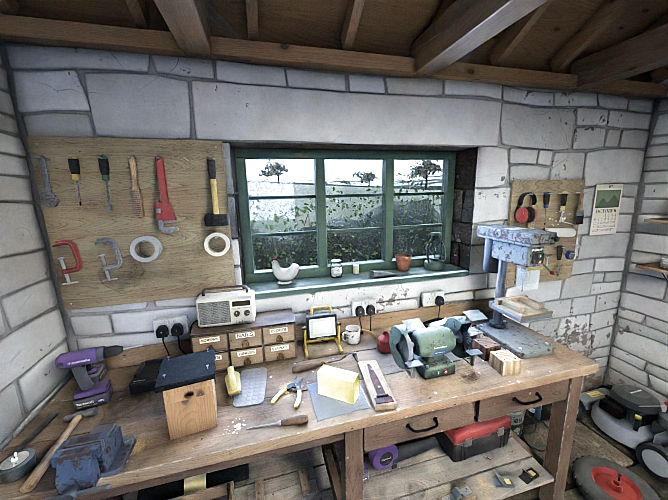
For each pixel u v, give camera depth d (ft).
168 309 4.816
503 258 5.137
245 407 3.783
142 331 4.775
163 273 4.611
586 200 6.752
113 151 4.143
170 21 3.332
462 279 6.240
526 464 5.283
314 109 4.813
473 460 5.380
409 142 5.351
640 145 6.870
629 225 7.285
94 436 2.812
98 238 4.292
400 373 4.414
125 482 2.947
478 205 6.007
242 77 4.461
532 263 4.663
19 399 3.624
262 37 4.588
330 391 3.913
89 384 3.843
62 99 3.948
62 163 4.016
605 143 6.598
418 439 5.874
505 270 5.314
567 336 7.498
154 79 4.170
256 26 4.133
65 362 3.647
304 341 4.999
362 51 5.063
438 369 4.259
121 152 4.169
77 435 3.395
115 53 4.012
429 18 4.694
